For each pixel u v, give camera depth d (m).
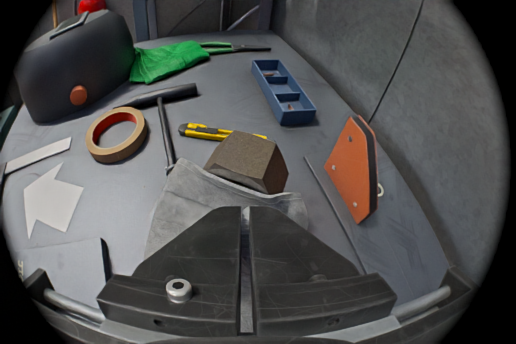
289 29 0.574
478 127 0.178
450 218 0.240
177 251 0.076
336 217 0.262
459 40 0.166
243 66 0.457
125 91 0.376
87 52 0.286
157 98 0.345
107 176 0.262
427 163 0.279
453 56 0.186
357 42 0.360
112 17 0.309
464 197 0.214
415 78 0.265
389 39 0.287
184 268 0.066
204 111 0.354
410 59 0.262
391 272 0.214
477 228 0.189
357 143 0.228
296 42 0.562
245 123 0.346
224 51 0.483
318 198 0.277
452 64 0.193
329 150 0.322
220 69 0.441
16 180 0.225
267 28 0.658
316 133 0.350
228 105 0.369
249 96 0.390
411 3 0.213
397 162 0.343
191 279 0.061
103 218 0.226
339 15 0.376
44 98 0.274
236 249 0.079
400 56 0.279
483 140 0.174
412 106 0.287
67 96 0.301
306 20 0.487
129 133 0.311
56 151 0.269
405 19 0.239
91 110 0.338
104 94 0.362
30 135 0.287
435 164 0.264
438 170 0.259
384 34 0.292
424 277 0.213
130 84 0.391
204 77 0.417
